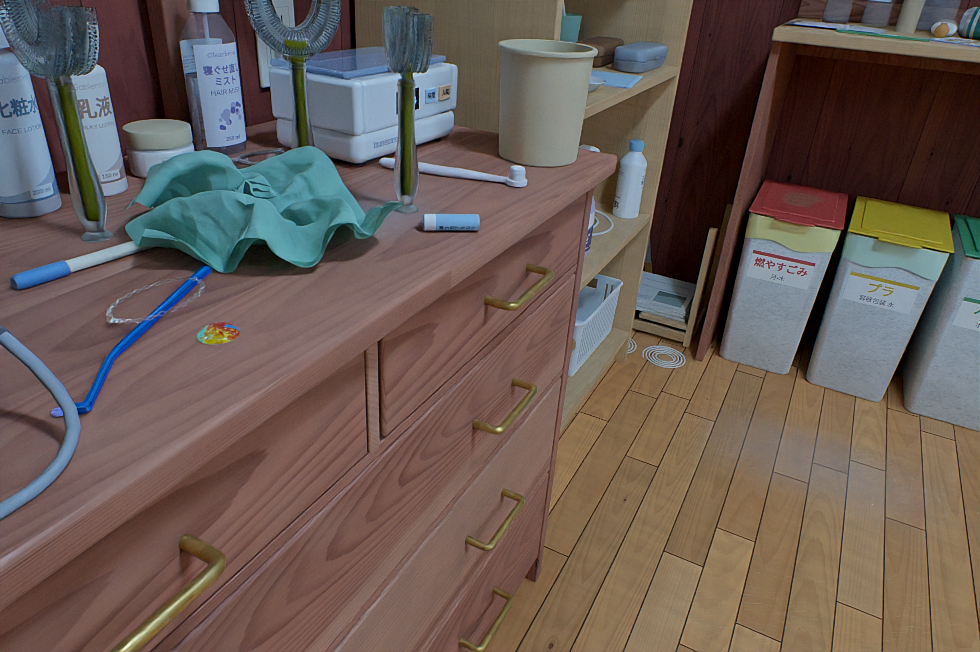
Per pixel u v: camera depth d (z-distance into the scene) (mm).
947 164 1819
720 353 1939
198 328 432
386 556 633
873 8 1746
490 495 855
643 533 1335
